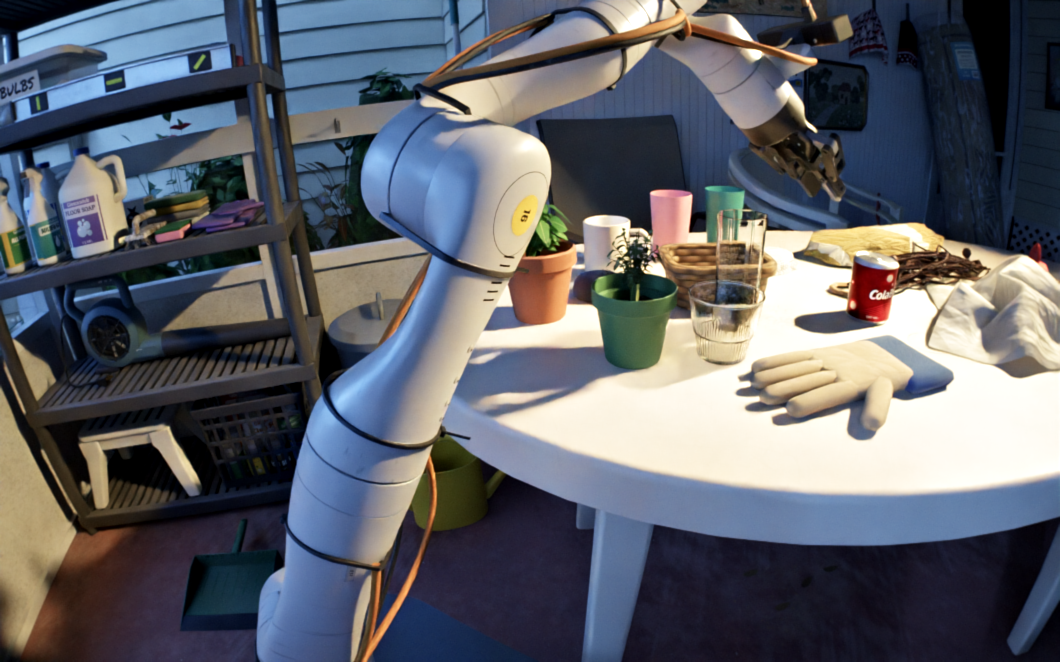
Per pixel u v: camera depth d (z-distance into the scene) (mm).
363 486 325
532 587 1127
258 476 1377
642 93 1757
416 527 1325
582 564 1184
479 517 1340
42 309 1288
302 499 336
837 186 550
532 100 372
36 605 909
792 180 2101
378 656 672
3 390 1027
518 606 1078
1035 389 459
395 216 310
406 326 304
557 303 723
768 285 828
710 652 921
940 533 365
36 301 1273
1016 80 2480
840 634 898
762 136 516
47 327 1279
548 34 358
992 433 406
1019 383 476
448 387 338
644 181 1777
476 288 307
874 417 435
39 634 849
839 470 400
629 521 602
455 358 328
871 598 963
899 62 2049
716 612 1012
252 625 1002
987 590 885
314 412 339
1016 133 2677
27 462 1074
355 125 1487
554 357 638
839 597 987
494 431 518
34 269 1022
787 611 982
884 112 2155
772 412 493
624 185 1759
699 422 490
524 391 567
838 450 425
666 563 1162
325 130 1463
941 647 796
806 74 1921
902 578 991
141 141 1973
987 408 445
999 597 855
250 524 1320
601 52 295
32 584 939
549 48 356
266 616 387
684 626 990
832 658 850
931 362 511
